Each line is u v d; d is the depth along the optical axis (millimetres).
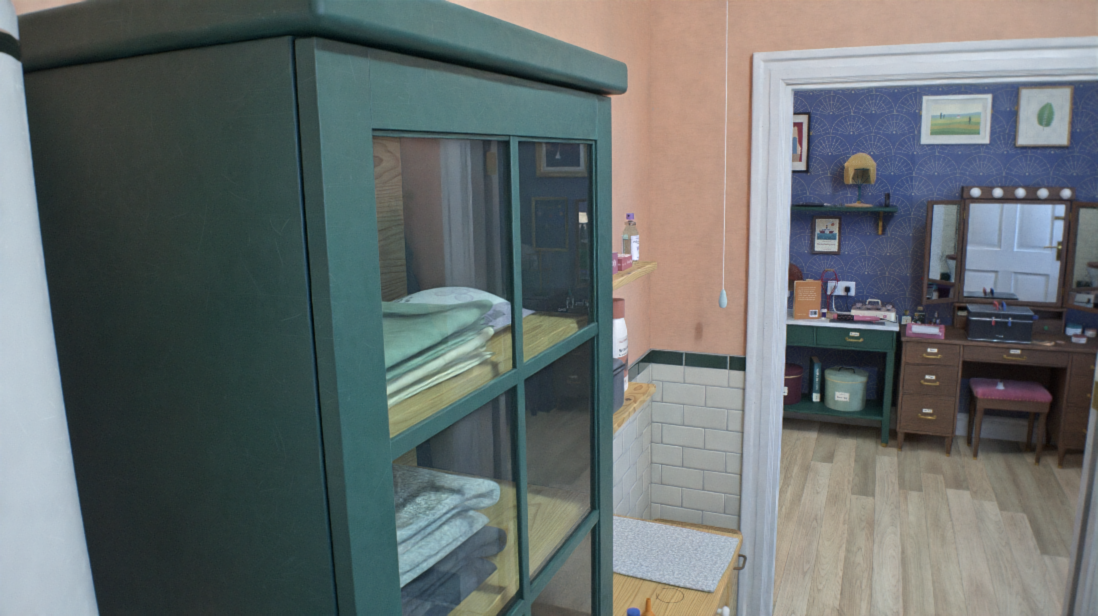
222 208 560
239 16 501
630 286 2412
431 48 607
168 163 575
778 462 2567
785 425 5286
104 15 552
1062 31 2010
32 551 350
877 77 2209
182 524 644
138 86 575
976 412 4525
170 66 558
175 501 642
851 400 4923
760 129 2362
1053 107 4441
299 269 540
